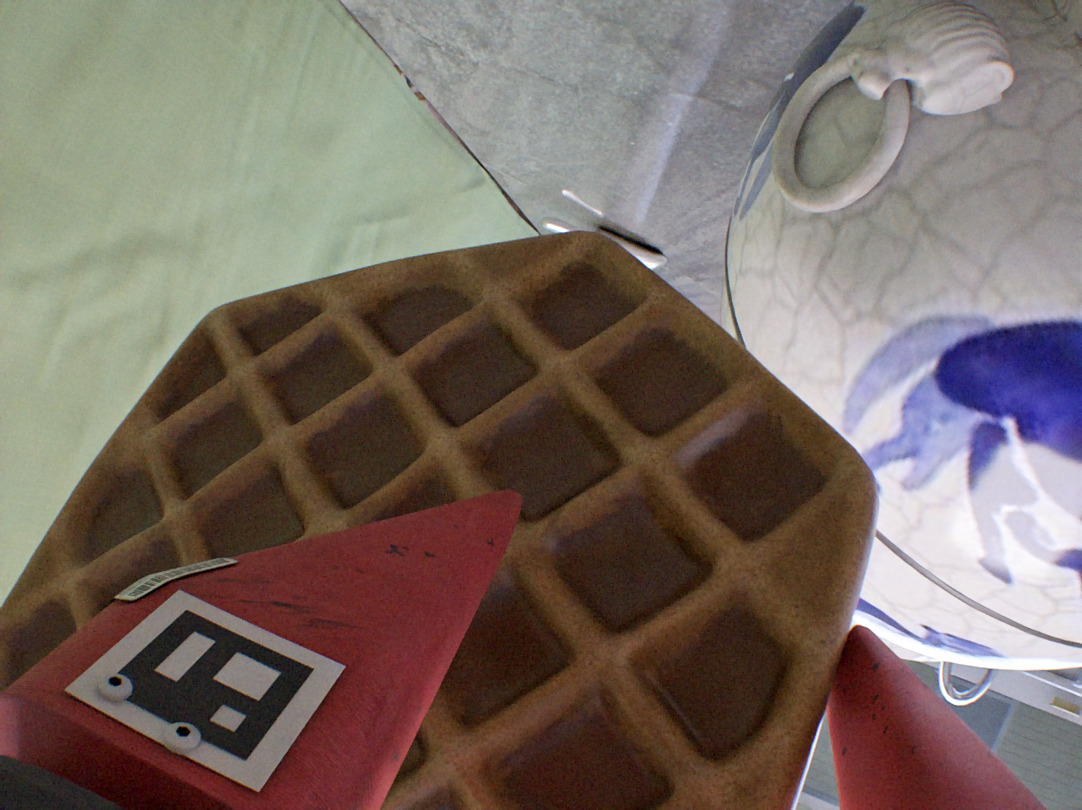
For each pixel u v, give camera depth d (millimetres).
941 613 194
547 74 469
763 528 142
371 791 71
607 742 130
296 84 463
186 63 386
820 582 130
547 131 562
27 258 346
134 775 57
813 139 177
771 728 120
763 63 363
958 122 147
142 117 375
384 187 597
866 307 164
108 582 169
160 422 193
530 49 444
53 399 388
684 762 120
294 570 88
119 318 411
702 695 131
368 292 196
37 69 312
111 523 182
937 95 145
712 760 122
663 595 141
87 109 344
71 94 333
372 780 71
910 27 147
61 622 168
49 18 306
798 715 119
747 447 153
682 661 135
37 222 344
